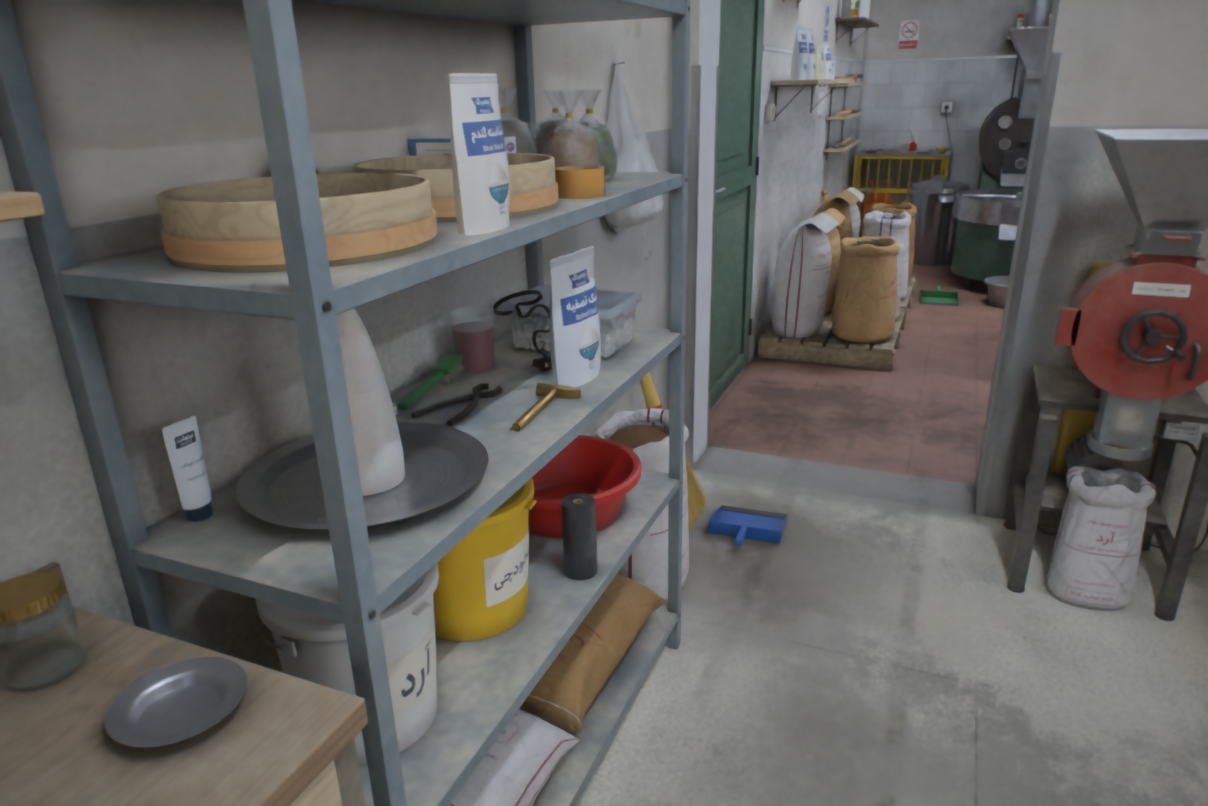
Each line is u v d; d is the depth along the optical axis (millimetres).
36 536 977
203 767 762
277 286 830
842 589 2493
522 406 1499
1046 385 2444
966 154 7324
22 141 878
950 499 3009
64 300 941
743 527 2748
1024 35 5719
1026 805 1739
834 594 2470
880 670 2147
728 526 2790
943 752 1881
